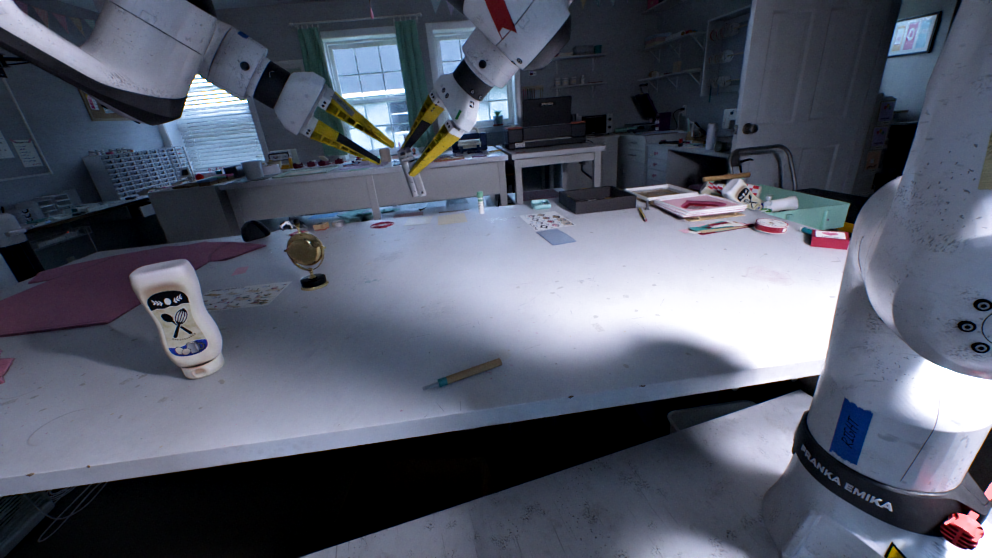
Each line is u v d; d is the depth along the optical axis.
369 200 2.515
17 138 2.901
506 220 1.400
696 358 0.572
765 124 2.344
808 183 2.543
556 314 0.731
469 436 1.519
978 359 0.215
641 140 4.056
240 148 4.725
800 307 0.678
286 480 1.398
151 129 4.263
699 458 0.527
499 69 0.587
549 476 0.522
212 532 1.233
